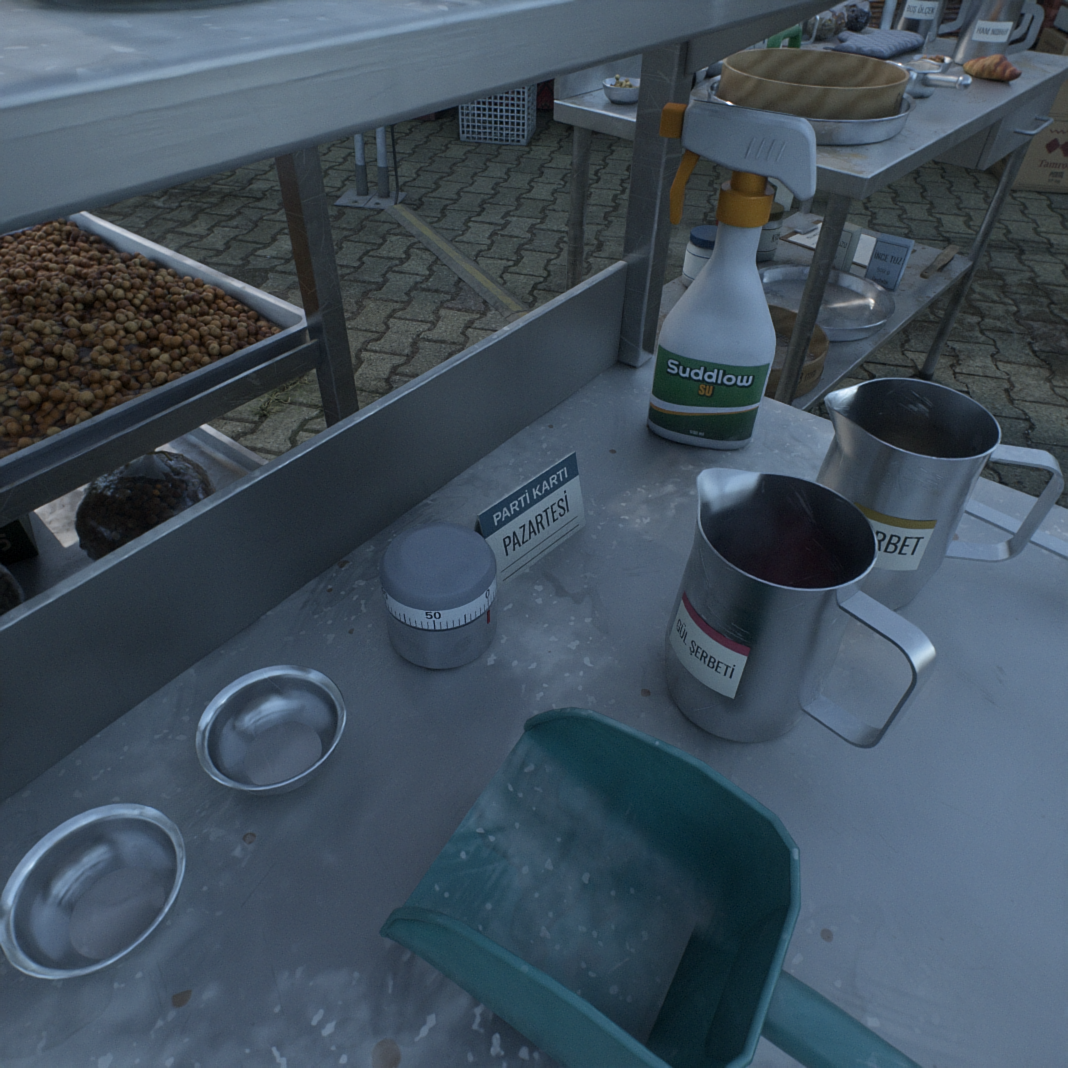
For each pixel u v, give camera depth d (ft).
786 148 1.446
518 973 0.771
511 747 1.255
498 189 11.546
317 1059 0.930
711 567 1.085
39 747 1.173
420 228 10.224
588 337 1.994
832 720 1.180
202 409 1.902
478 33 0.574
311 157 1.808
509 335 1.705
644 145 1.800
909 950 1.037
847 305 6.104
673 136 1.504
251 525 1.328
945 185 12.144
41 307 2.214
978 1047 0.954
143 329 2.135
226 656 1.380
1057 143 11.539
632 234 1.945
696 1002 0.932
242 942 1.026
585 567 1.570
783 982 0.854
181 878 0.989
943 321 7.269
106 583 1.144
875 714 1.318
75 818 1.047
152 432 1.819
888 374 7.720
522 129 13.854
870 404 1.451
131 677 1.259
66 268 2.357
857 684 1.365
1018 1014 0.982
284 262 9.437
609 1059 0.763
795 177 1.473
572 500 1.609
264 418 6.922
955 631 1.463
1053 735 1.295
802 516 1.225
